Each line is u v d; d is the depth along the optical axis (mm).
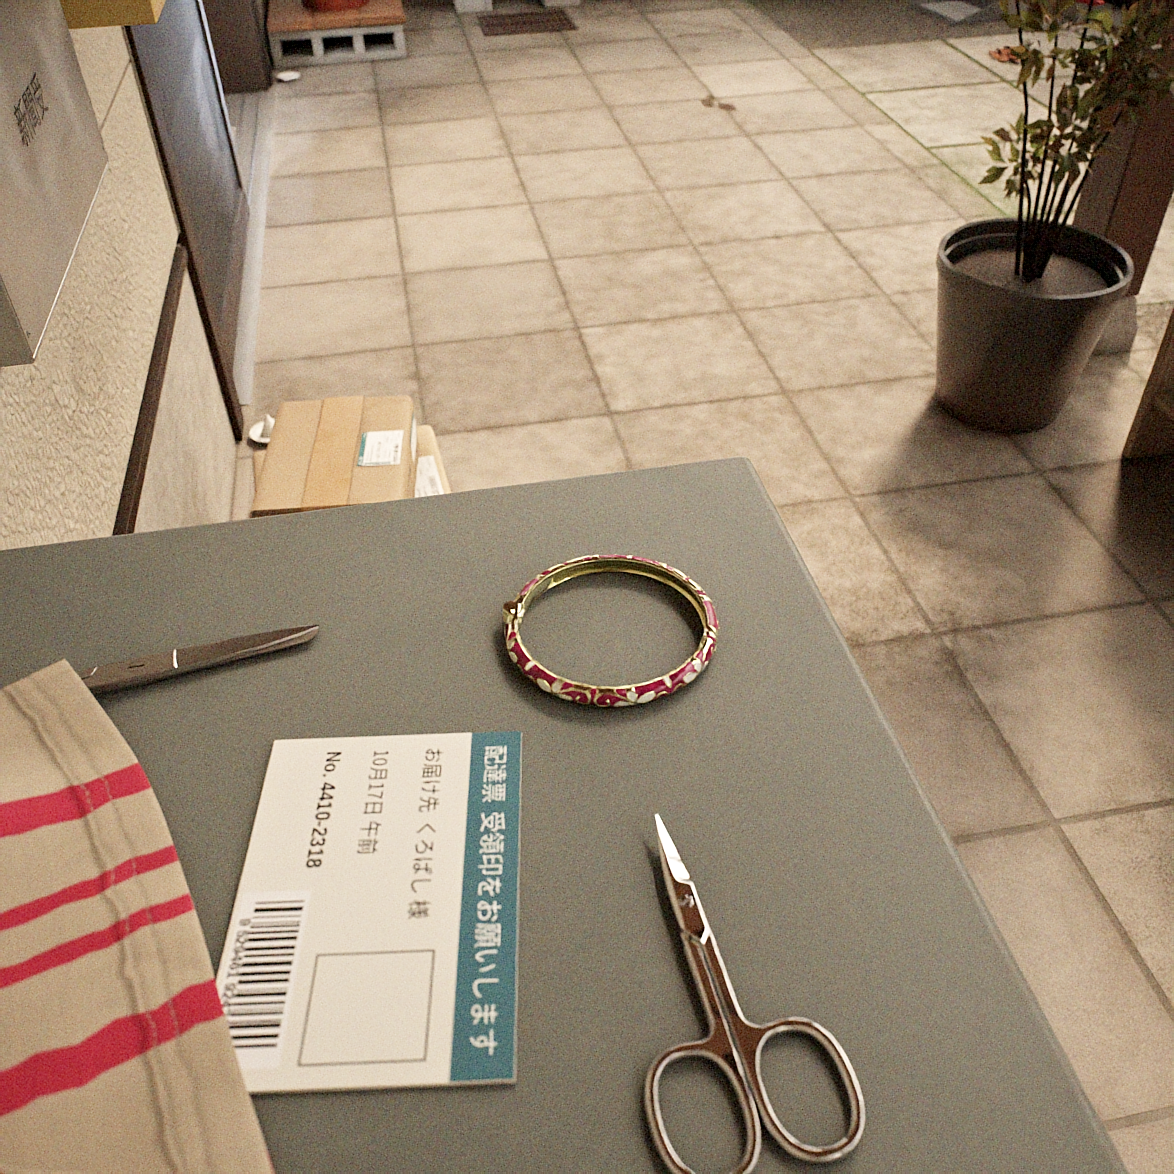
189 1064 239
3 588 366
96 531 972
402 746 309
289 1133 232
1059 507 1590
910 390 1839
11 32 666
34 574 371
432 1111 234
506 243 2306
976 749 1253
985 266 1697
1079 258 1721
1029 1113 232
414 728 316
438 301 2113
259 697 327
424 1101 236
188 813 295
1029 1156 225
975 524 1564
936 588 1462
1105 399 1807
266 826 289
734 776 301
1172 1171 911
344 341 2001
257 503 1228
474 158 2680
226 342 1886
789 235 2312
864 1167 224
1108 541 1530
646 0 3772
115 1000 252
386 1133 231
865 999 252
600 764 305
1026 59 1481
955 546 1528
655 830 288
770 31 3463
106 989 255
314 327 2043
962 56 3230
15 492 796
